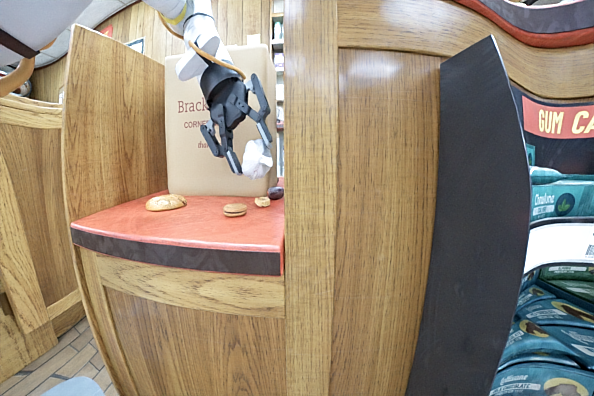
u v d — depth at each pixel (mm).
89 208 340
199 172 520
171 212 382
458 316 189
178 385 324
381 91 247
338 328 287
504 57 218
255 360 302
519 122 112
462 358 168
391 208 263
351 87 249
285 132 255
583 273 209
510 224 126
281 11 2073
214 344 304
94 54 320
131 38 2204
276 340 295
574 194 107
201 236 276
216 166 515
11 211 453
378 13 231
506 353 129
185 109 504
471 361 150
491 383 103
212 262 260
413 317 278
